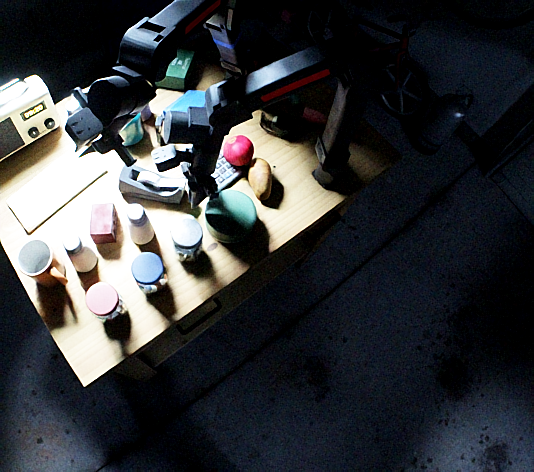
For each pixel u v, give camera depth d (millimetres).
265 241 891
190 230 766
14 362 1457
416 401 1648
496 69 1836
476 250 2008
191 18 559
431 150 2153
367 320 1764
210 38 1071
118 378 1512
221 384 1568
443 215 2059
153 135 957
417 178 2127
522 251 2064
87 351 742
